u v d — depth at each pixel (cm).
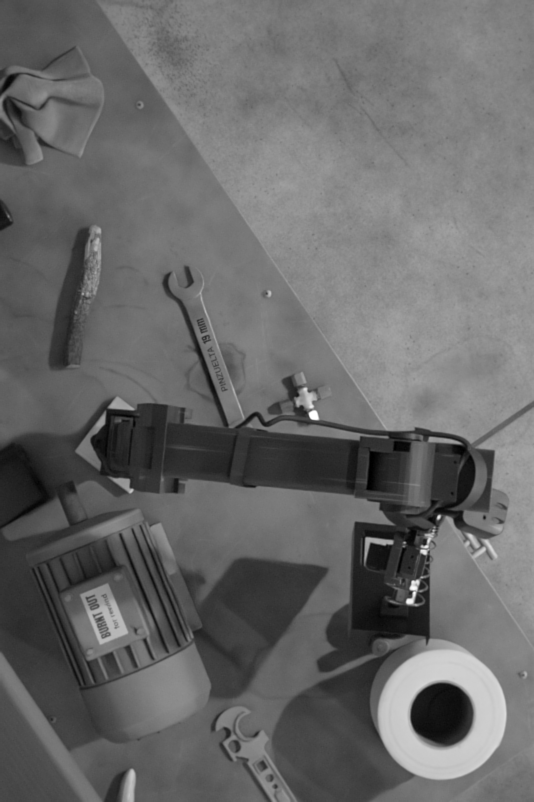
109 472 170.9
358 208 285.7
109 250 194.4
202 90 285.9
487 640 193.7
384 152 286.2
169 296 194.3
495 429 285.1
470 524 156.1
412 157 286.3
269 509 193.7
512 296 285.8
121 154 194.8
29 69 192.6
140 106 194.8
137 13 286.1
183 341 194.2
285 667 193.0
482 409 284.9
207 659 192.9
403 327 285.2
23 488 189.7
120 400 192.2
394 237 285.7
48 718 192.2
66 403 193.6
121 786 190.7
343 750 192.8
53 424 193.5
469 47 287.2
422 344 285.1
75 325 191.9
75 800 67.3
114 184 194.7
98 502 193.3
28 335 193.8
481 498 149.7
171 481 151.9
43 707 192.2
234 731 192.1
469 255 285.9
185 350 194.1
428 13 287.3
